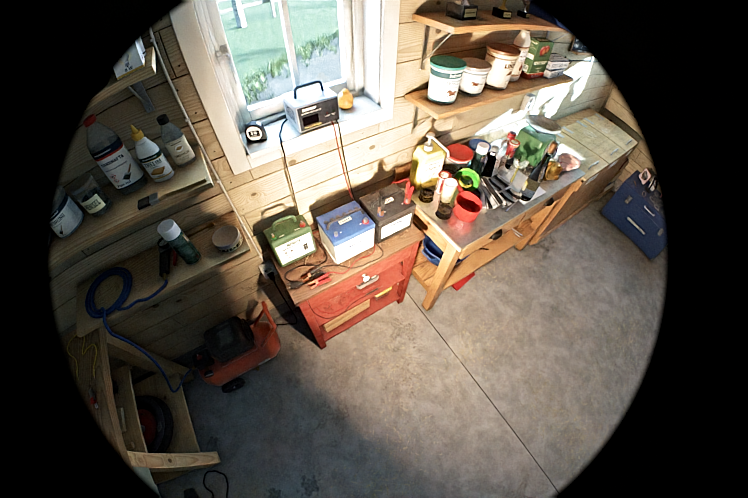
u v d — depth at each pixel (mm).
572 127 1949
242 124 974
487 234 1307
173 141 697
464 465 1420
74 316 993
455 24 785
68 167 637
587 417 1497
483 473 1388
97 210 650
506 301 1993
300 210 1313
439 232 1415
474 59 1071
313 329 1504
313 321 1425
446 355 1789
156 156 674
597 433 1425
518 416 1550
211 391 1683
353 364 1774
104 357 946
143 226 932
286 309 1945
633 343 1736
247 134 924
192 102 743
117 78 439
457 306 1985
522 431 1499
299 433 1548
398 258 1410
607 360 1692
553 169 1411
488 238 1424
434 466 1428
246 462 1453
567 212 2101
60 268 820
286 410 1622
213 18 688
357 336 1880
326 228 1164
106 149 593
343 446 1505
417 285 2092
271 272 1472
